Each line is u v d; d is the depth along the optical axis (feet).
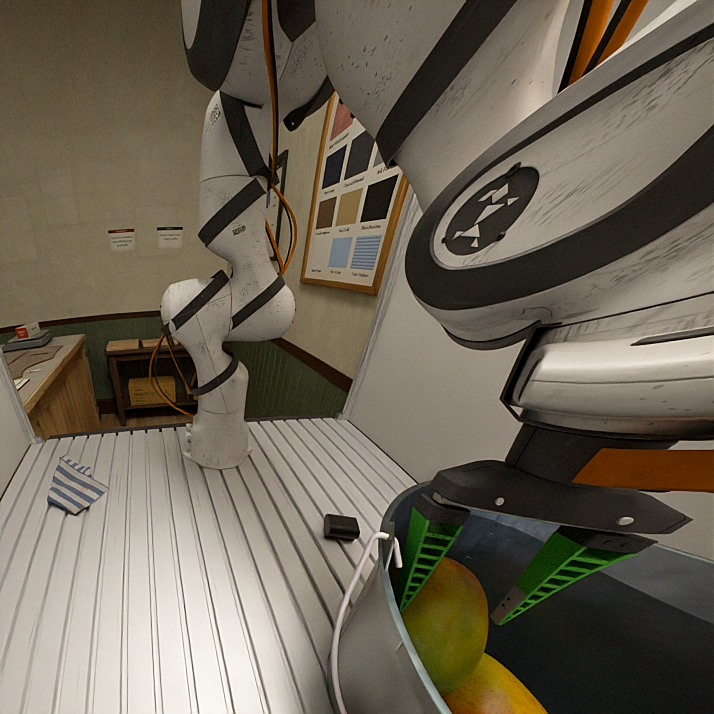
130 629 1.273
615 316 0.321
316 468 2.155
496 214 0.357
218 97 0.875
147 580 1.468
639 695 0.590
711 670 0.540
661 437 0.320
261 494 1.945
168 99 4.498
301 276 3.565
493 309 0.427
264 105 0.825
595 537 0.464
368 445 2.400
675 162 0.274
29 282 6.729
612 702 0.615
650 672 0.585
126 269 6.840
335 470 2.130
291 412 4.615
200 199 1.169
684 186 0.276
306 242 3.260
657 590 0.583
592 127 0.298
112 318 7.666
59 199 5.527
